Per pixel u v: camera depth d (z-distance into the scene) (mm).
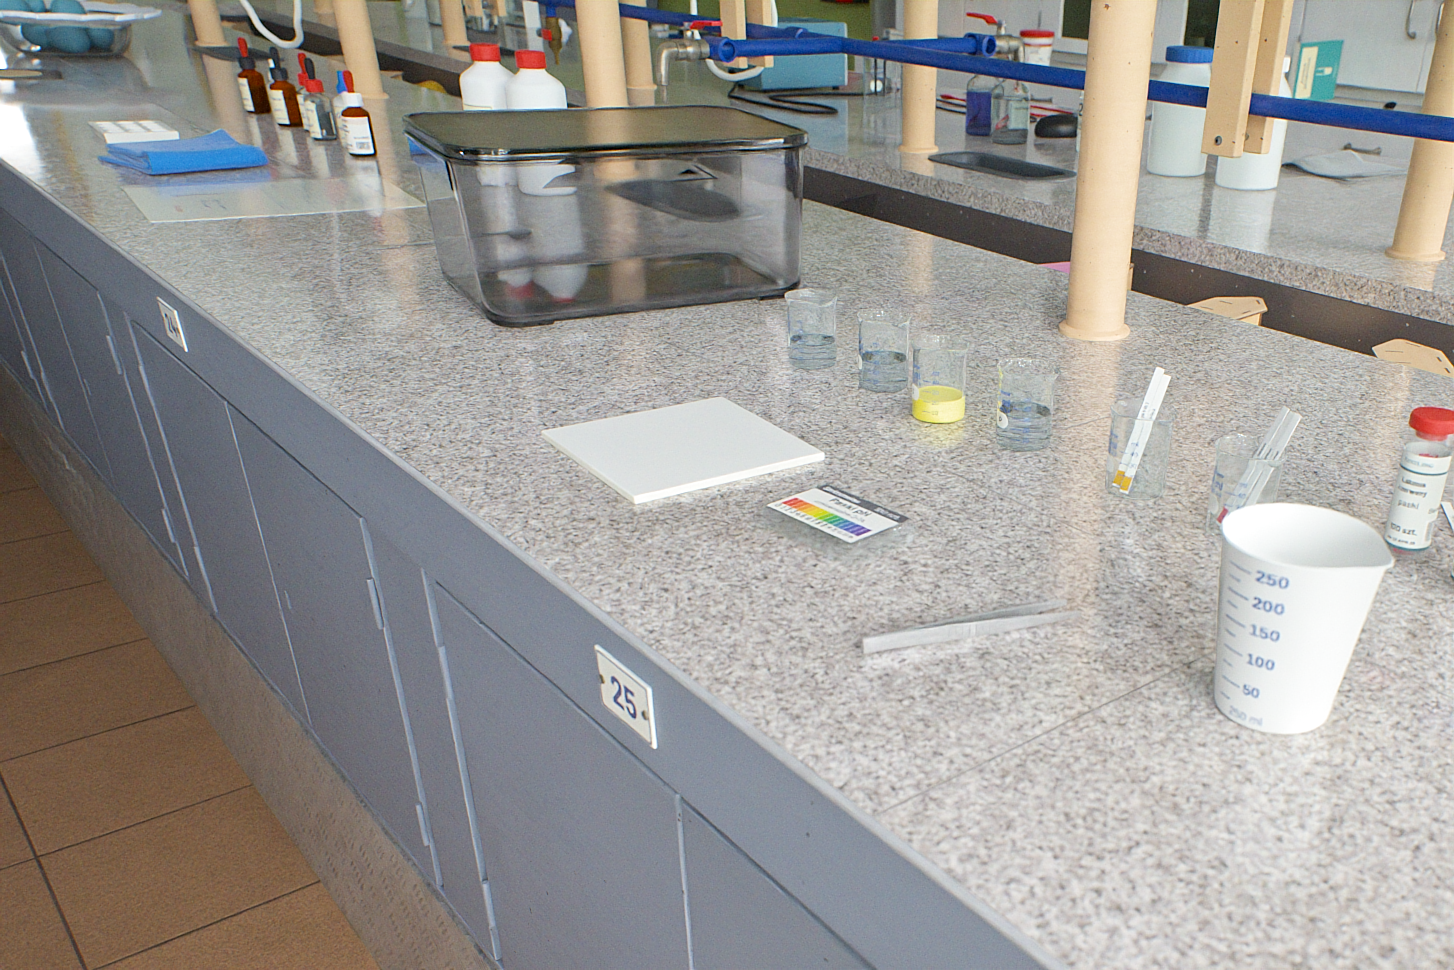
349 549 1166
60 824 1934
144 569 2179
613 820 869
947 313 1290
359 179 1763
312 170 1808
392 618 1131
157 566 2062
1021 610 723
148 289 1329
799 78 2814
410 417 975
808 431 980
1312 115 1310
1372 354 1500
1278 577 581
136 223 1480
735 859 736
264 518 1386
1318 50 3907
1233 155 1367
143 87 2408
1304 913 514
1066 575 776
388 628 1168
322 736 1517
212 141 1836
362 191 1695
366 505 991
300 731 1608
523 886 1080
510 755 997
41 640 2396
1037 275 1441
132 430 1828
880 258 1489
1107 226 1175
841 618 719
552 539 796
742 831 658
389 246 1437
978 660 682
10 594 2544
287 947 1720
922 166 2051
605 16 1739
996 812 566
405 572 1058
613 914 928
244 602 1618
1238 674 621
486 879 1183
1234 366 1162
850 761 596
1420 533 798
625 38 2735
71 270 1773
